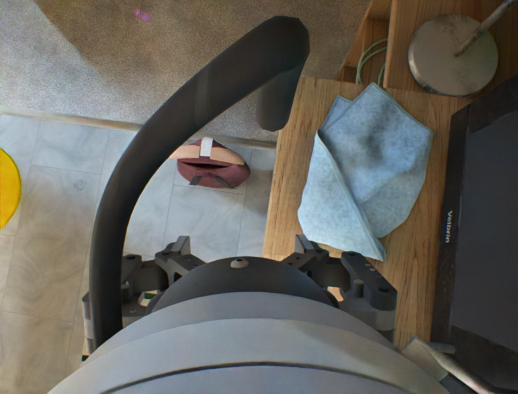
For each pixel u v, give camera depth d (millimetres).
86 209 1414
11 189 1414
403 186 478
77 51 1480
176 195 1417
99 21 1492
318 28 1483
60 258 1396
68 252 1398
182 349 50
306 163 503
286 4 1494
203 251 1395
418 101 511
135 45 1481
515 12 576
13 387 1349
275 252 491
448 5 578
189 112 53
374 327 153
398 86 565
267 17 1489
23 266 1394
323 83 515
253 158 1430
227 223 1405
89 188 1423
